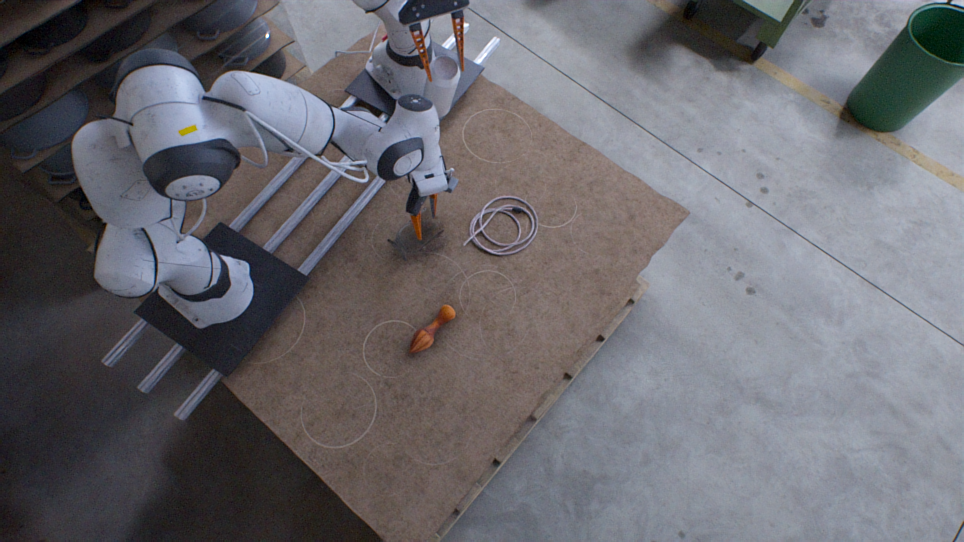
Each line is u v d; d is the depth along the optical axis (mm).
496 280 1379
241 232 1423
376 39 1710
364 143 1059
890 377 1989
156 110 733
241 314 1307
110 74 1684
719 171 2328
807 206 2265
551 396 1806
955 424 1927
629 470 1851
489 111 1609
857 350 2027
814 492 1833
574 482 1834
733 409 1936
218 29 1827
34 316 2037
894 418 1932
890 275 2147
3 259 2125
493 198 1474
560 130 1599
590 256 1411
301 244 1412
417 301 1354
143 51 759
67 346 1995
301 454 1210
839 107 2468
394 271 1385
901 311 2089
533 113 1621
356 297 1356
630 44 2602
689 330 2048
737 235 2208
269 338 1312
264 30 1993
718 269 2148
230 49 1945
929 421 1929
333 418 1241
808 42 2619
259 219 1438
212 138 756
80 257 2133
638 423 1912
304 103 836
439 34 2612
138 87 741
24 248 2145
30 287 2082
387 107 1555
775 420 1923
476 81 1663
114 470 1832
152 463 1841
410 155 1069
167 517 1778
